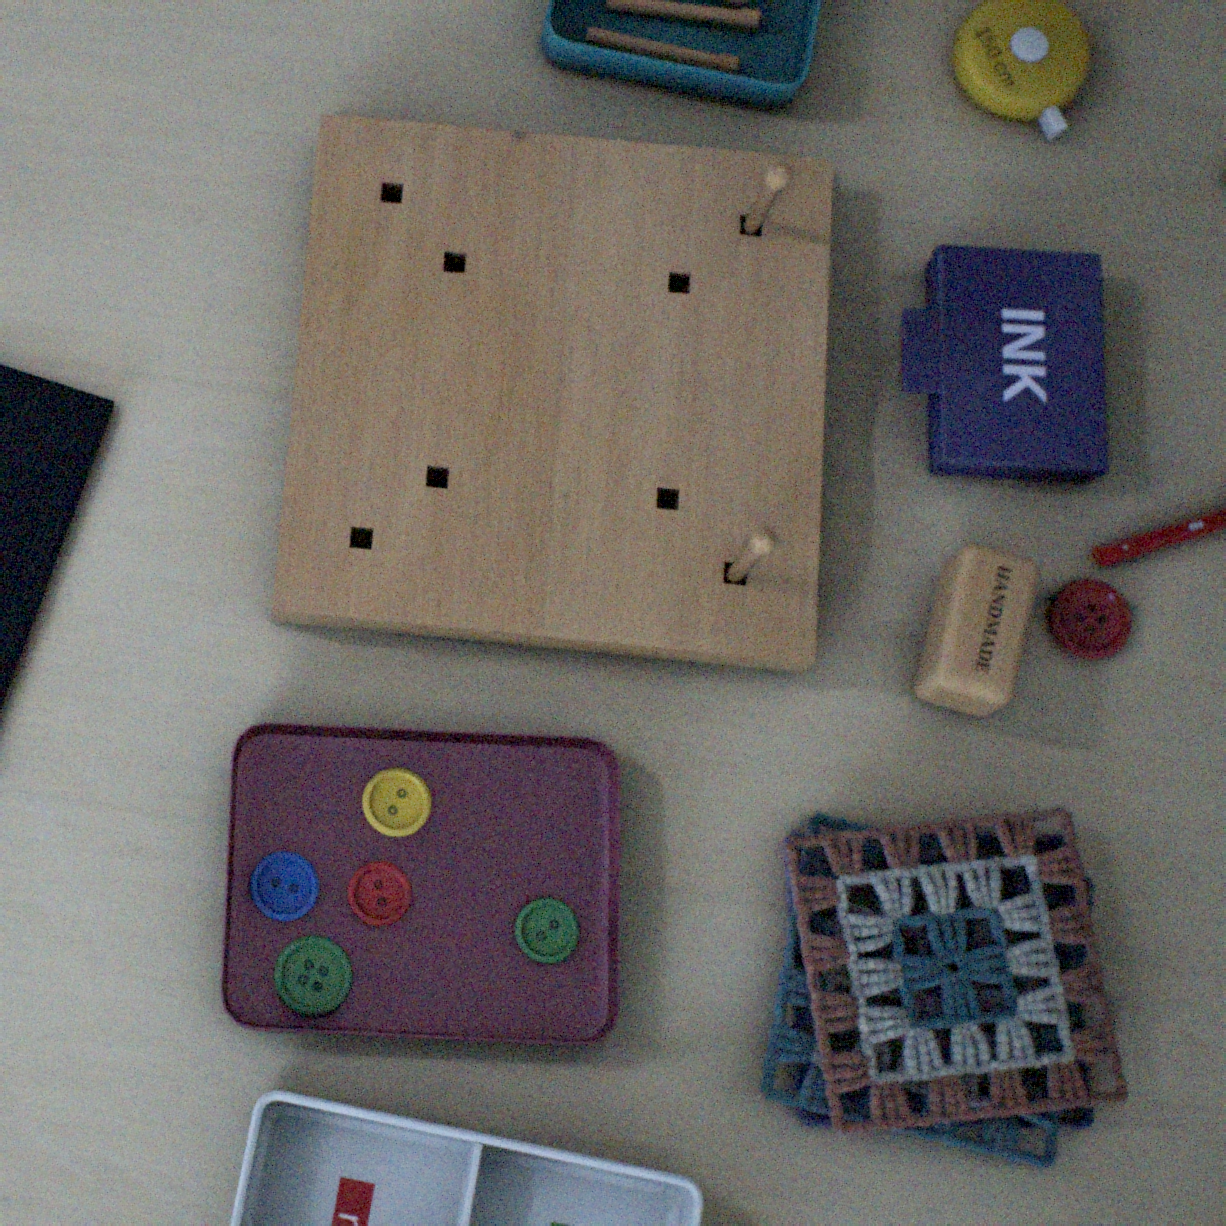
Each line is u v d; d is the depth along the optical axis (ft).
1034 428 2.440
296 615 2.396
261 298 2.540
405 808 2.371
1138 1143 2.308
